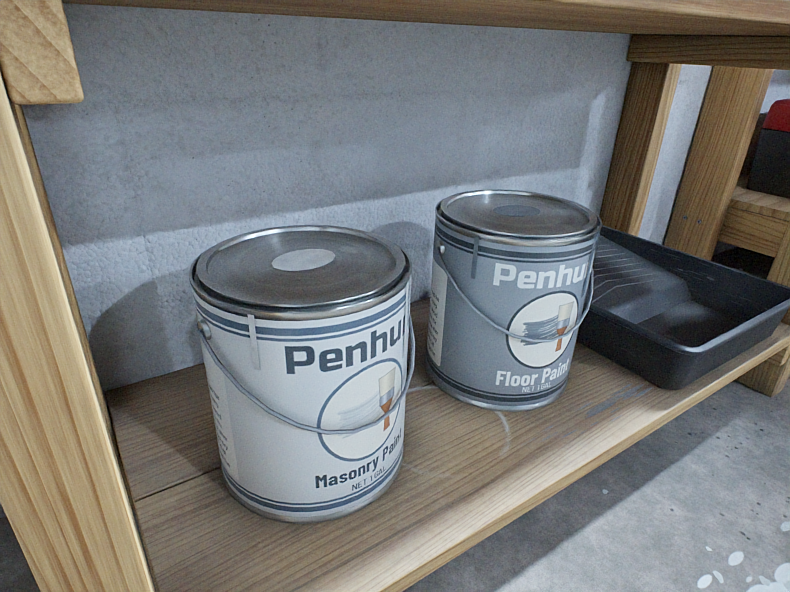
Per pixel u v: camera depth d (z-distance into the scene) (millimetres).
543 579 496
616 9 275
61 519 202
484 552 520
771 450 666
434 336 556
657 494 595
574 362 620
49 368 177
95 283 502
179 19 457
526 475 456
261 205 567
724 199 999
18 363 171
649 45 775
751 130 951
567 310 496
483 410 534
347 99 576
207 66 484
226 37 483
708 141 992
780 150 1018
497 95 695
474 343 510
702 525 558
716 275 744
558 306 486
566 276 473
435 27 601
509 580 494
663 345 546
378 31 564
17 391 174
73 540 208
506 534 540
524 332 491
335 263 387
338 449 378
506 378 515
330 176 601
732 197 1025
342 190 617
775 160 1029
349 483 398
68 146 447
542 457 476
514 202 549
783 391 782
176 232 527
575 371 603
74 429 190
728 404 749
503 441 493
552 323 493
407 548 387
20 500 189
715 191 1003
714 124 977
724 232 1042
